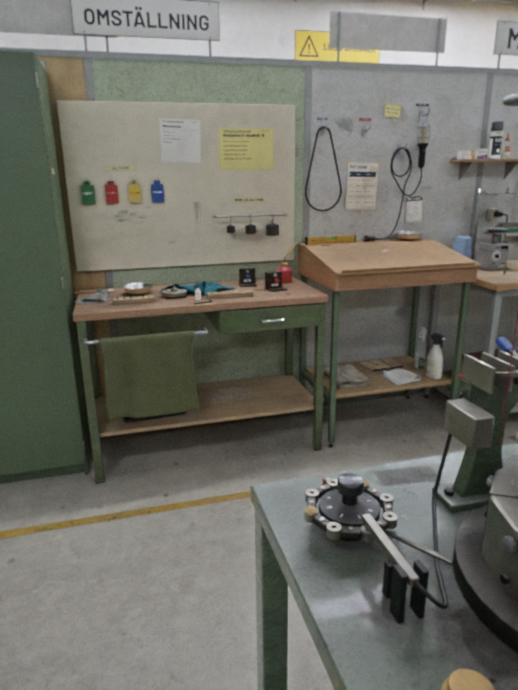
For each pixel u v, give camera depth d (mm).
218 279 2964
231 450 2850
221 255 2905
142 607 1815
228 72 2659
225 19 5334
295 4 5460
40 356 2388
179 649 1651
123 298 2465
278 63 2705
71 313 2555
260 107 2727
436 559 715
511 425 3085
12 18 2396
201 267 2919
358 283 2579
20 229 2211
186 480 2574
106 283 2810
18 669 1592
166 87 2606
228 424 3151
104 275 2797
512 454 1011
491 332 2793
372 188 3029
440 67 2929
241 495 2445
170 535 2179
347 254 2784
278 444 2907
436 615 644
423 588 615
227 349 3103
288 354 3158
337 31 2772
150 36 2532
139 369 2346
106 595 1870
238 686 1528
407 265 2653
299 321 2560
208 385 3061
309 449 2848
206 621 1754
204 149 2718
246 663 1600
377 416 3226
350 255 2771
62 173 2601
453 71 2954
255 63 2677
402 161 3037
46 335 2367
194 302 2462
